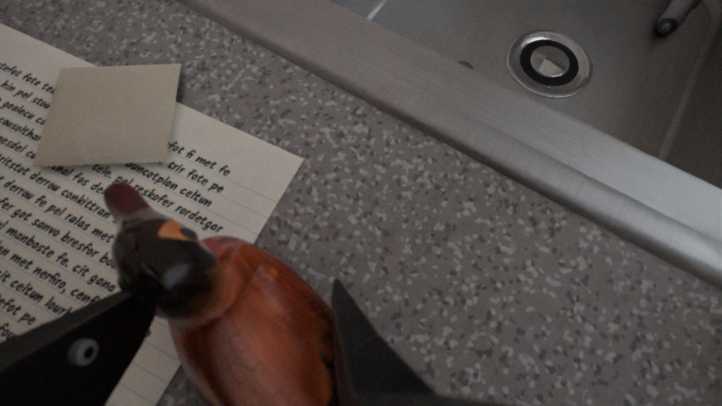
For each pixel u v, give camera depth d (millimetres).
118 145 161
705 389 133
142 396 133
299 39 184
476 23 412
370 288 146
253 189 160
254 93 178
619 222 151
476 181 161
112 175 163
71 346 89
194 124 171
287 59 184
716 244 148
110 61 185
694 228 151
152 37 190
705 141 311
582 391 133
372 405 50
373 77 176
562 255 150
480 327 141
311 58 180
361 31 187
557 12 417
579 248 151
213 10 191
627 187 157
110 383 102
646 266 148
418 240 152
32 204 158
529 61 393
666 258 148
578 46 398
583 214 155
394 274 148
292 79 180
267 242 153
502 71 389
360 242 152
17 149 167
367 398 60
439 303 144
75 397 91
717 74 353
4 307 143
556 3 421
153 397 132
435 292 145
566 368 136
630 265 148
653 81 384
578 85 381
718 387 133
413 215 156
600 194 155
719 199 155
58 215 156
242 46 188
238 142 168
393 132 170
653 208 154
